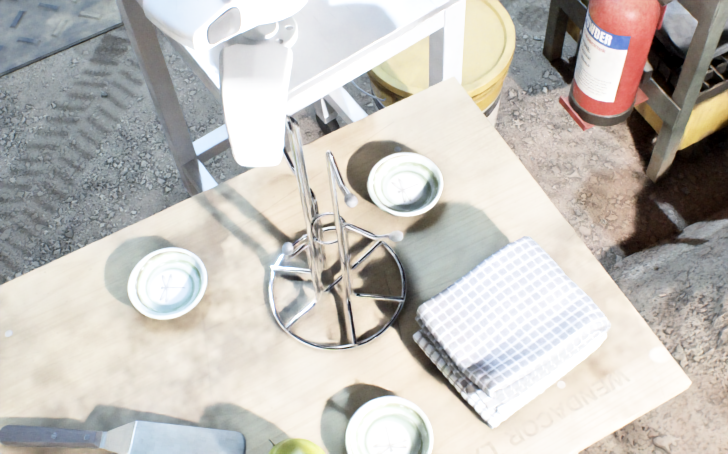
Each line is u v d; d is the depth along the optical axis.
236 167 2.271
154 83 1.804
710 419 1.631
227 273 1.204
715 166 2.209
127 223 2.202
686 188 2.178
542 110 2.316
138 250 1.227
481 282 1.107
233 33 0.724
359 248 1.214
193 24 0.702
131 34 1.702
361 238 1.221
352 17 1.412
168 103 1.865
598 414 1.085
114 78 2.434
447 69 1.553
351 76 1.410
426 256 1.203
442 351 1.086
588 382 1.106
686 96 1.926
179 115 1.909
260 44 0.781
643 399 1.092
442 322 1.088
